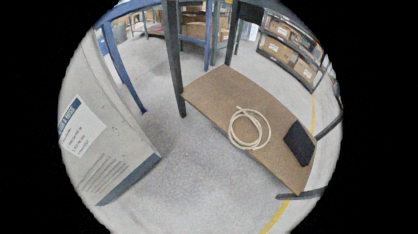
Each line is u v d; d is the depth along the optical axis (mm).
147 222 465
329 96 1273
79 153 161
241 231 440
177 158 723
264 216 483
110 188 358
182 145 769
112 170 318
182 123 852
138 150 396
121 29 1753
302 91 1141
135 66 1277
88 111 155
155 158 548
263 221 460
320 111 979
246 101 635
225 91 668
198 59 1298
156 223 472
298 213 403
